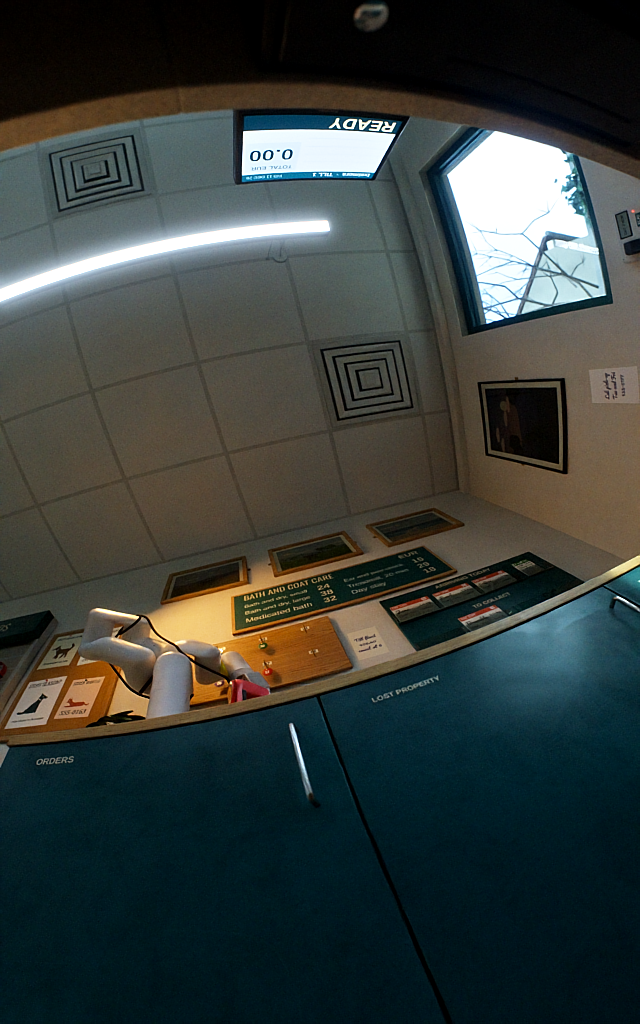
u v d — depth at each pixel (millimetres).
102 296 1376
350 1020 104
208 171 1189
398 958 153
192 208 1279
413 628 1114
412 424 2100
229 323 1617
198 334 1601
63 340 1412
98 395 1587
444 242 1447
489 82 119
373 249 1600
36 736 472
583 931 137
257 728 490
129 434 1716
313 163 484
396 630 1139
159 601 1597
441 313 1719
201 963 153
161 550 2018
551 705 421
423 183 1267
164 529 1974
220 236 1143
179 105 123
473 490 2200
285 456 1990
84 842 283
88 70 83
